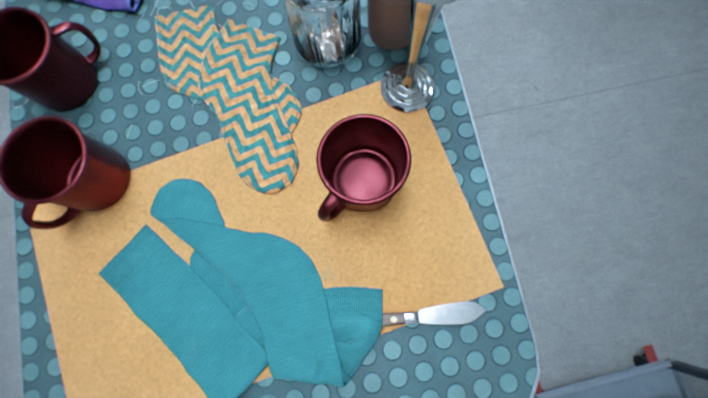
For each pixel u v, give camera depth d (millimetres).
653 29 1309
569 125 1259
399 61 449
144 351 398
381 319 384
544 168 1236
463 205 414
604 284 1167
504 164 1243
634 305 1153
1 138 1315
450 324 388
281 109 432
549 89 1283
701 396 1103
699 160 1225
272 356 378
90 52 464
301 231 415
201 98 442
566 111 1268
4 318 1206
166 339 397
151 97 451
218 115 432
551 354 1136
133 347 399
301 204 420
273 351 379
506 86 1290
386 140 382
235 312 399
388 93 432
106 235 421
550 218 1207
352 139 396
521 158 1244
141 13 471
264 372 390
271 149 424
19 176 371
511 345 390
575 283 1170
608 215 1203
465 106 437
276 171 421
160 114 447
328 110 439
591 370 1125
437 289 400
